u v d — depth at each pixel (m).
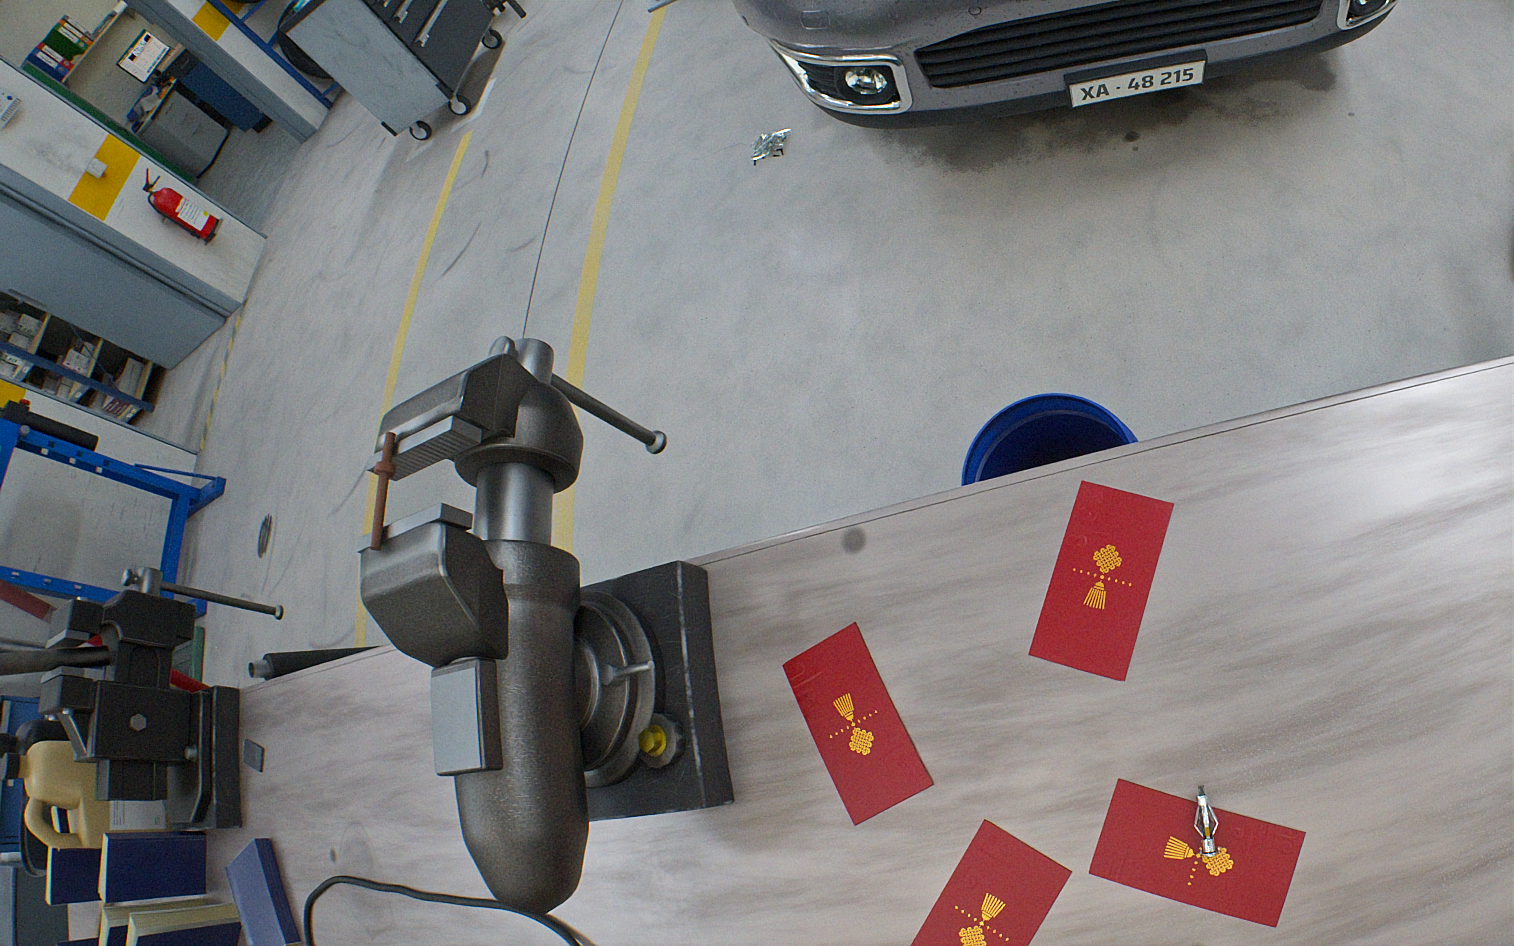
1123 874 0.544
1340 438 0.669
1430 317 1.703
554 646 0.448
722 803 0.534
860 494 1.557
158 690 0.403
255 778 0.497
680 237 1.815
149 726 0.373
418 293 1.811
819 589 0.621
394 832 0.507
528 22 2.361
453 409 0.379
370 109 1.767
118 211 1.076
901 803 0.561
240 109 2.237
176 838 0.392
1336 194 1.824
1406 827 0.557
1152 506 0.645
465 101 2.087
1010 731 0.584
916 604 0.618
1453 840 0.552
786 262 1.770
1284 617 0.616
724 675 0.593
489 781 0.362
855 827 0.553
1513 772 0.569
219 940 0.372
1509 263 1.762
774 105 1.985
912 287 1.733
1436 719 0.586
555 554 0.468
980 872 0.542
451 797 0.531
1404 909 0.534
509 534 0.450
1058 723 0.587
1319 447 0.666
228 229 1.769
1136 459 0.662
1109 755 0.578
